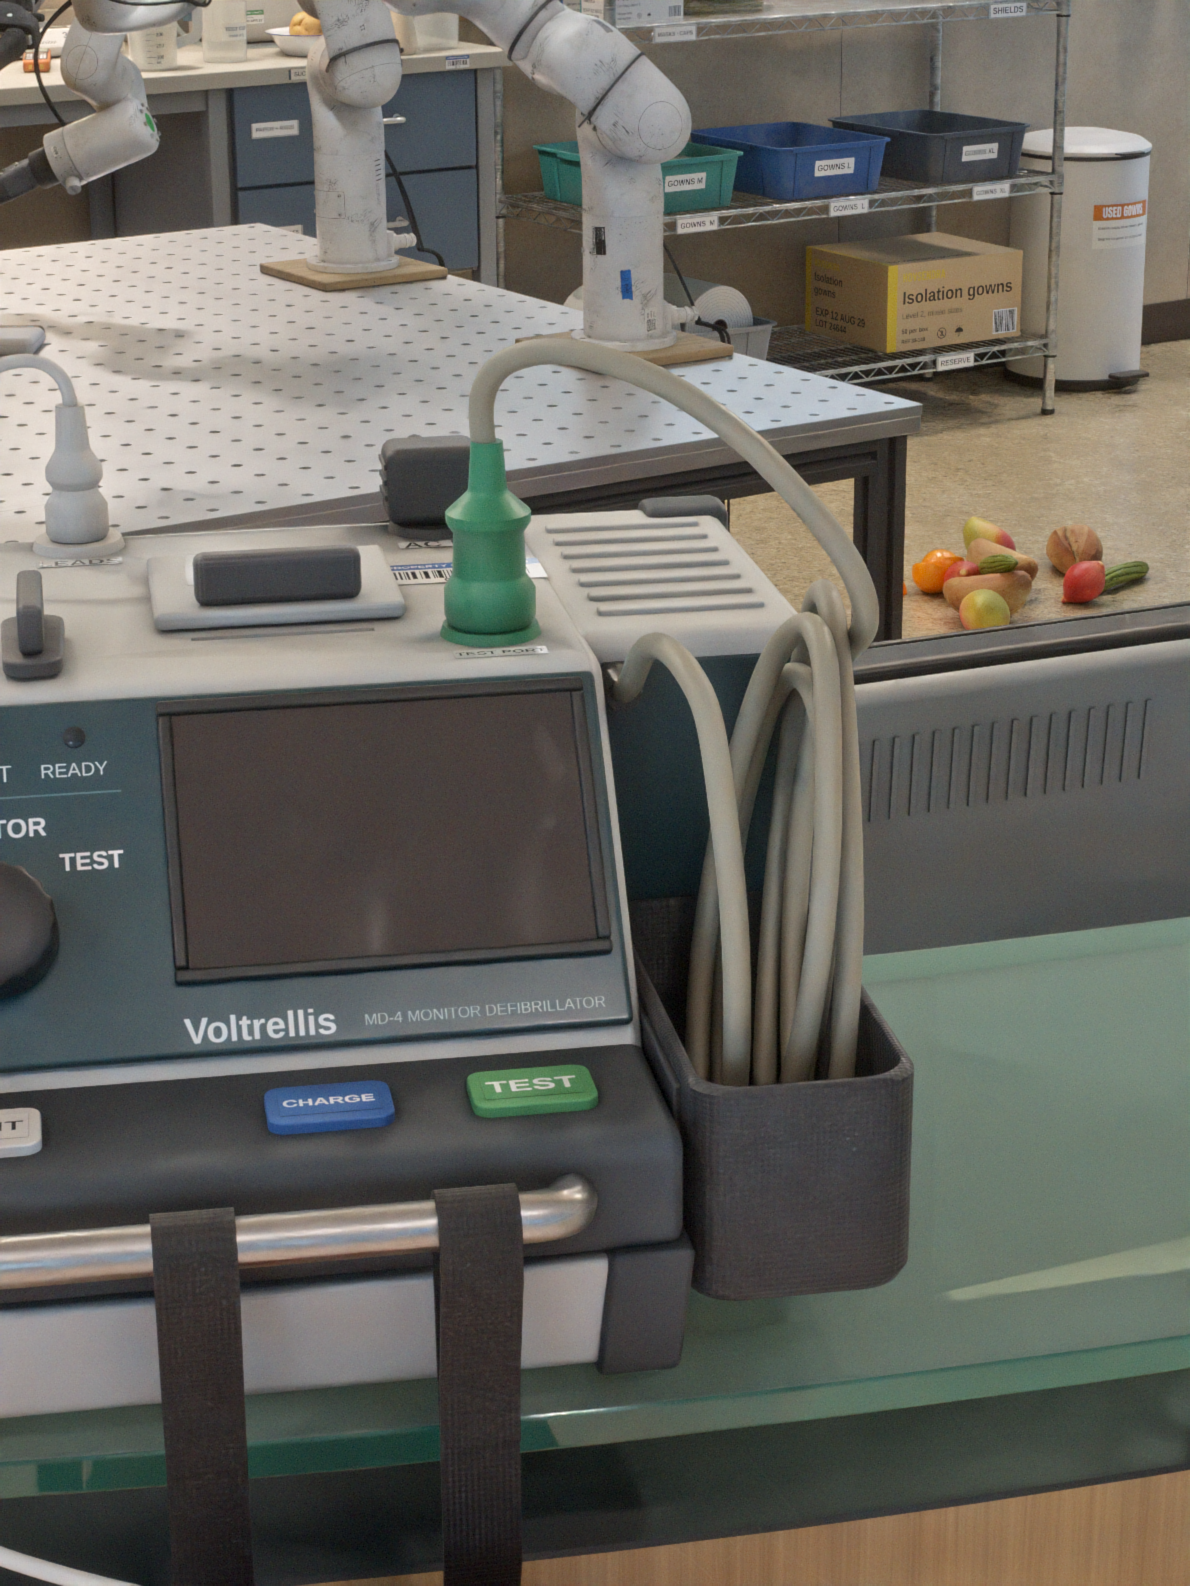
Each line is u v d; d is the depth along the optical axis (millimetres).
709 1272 781
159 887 803
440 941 807
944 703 1209
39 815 804
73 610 889
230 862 805
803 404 3342
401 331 3755
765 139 6650
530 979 809
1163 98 7372
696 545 946
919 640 1237
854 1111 771
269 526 2927
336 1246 726
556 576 920
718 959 880
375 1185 749
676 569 927
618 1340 789
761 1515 895
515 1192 734
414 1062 800
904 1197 786
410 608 889
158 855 805
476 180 5735
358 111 4047
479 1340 743
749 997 777
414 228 4198
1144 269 7493
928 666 1217
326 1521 894
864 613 800
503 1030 804
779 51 6715
